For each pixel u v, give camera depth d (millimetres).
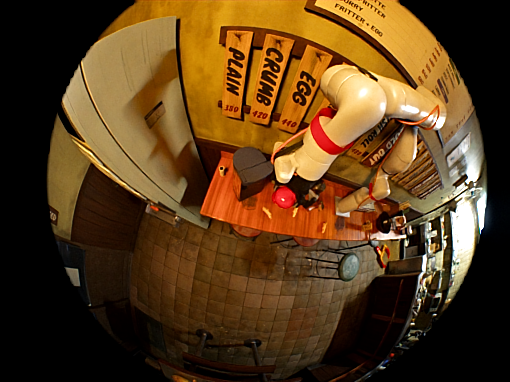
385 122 290
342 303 1078
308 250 1414
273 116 416
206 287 981
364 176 614
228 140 583
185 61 244
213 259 1156
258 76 286
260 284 1129
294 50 210
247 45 205
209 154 704
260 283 1135
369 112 97
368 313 917
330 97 135
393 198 745
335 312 1003
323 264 1351
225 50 216
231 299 977
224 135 556
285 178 218
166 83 241
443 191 399
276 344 695
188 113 452
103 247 375
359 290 1188
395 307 503
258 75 283
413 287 473
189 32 152
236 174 429
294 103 345
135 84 134
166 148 377
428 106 69
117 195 674
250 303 993
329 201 700
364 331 654
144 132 242
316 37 169
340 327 842
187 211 685
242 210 578
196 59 246
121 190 732
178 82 291
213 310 853
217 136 567
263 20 147
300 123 420
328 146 168
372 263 1435
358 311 983
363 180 648
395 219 782
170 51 170
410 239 1555
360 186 684
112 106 97
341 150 166
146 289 685
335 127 138
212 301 912
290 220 604
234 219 551
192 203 742
